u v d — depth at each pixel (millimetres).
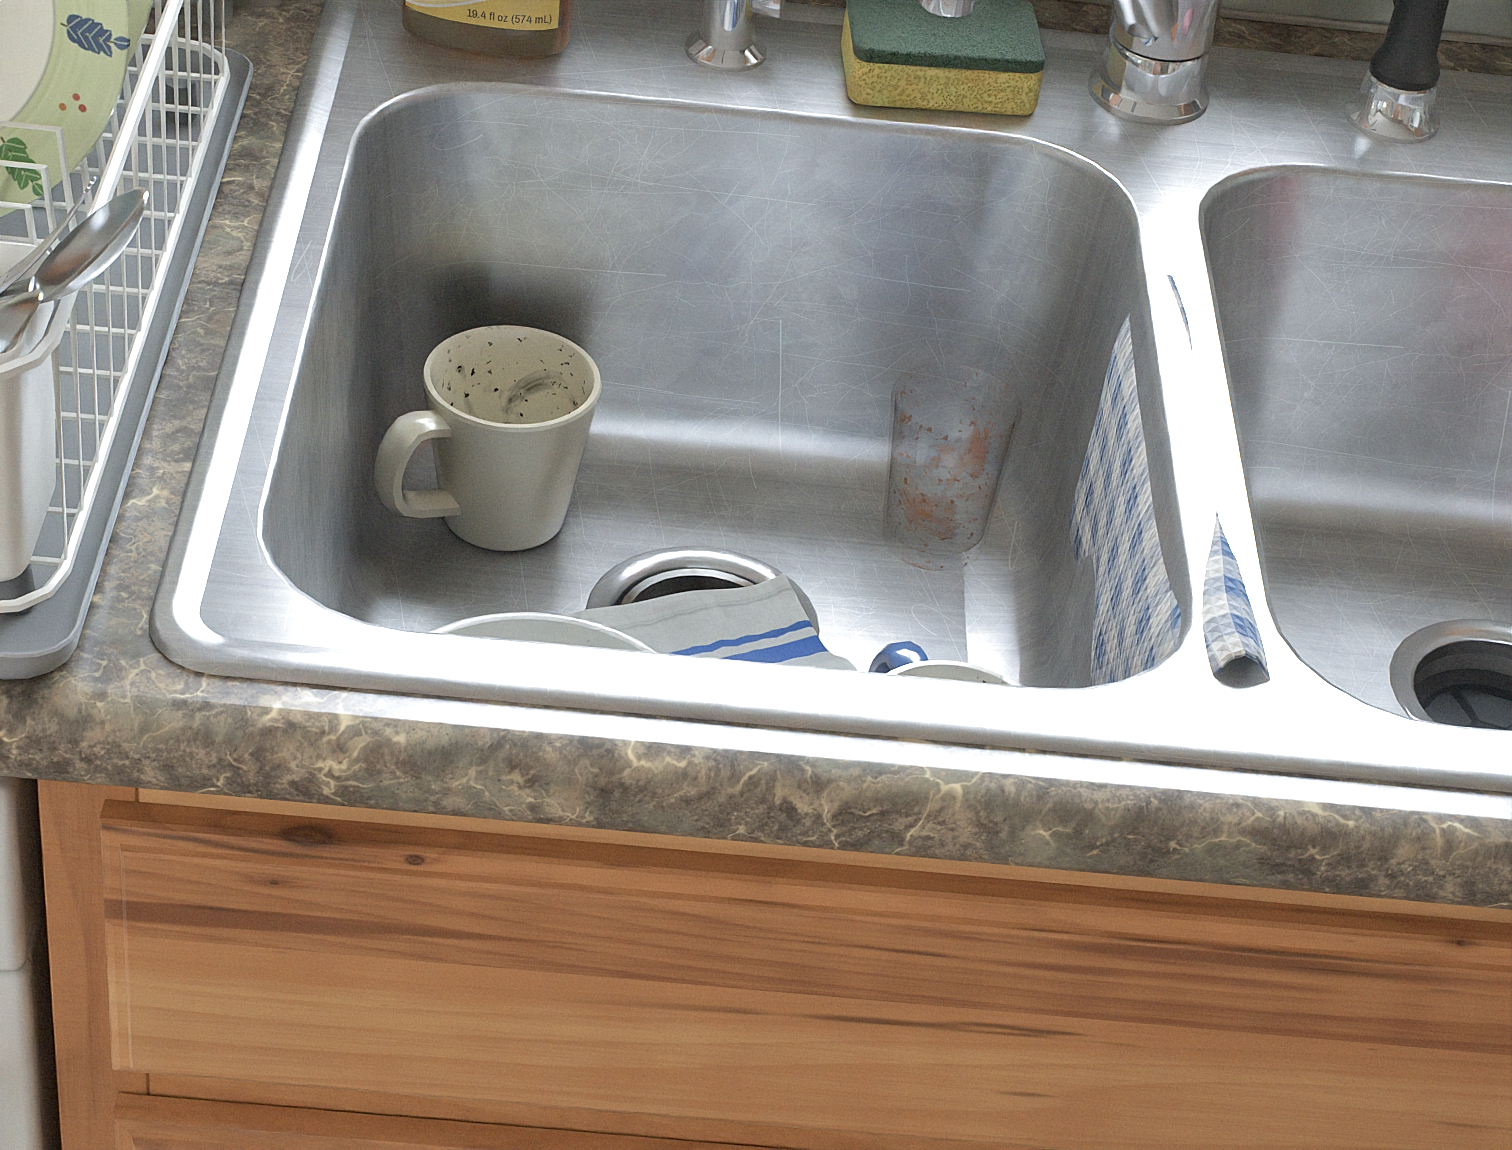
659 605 1461
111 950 1162
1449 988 1152
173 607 1117
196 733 1081
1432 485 1571
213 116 1351
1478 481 1570
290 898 1135
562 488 1470
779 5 1466
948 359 1533
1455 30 1595
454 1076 1195
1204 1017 1165
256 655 1101
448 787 1089
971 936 1139
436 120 1449
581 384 1479
